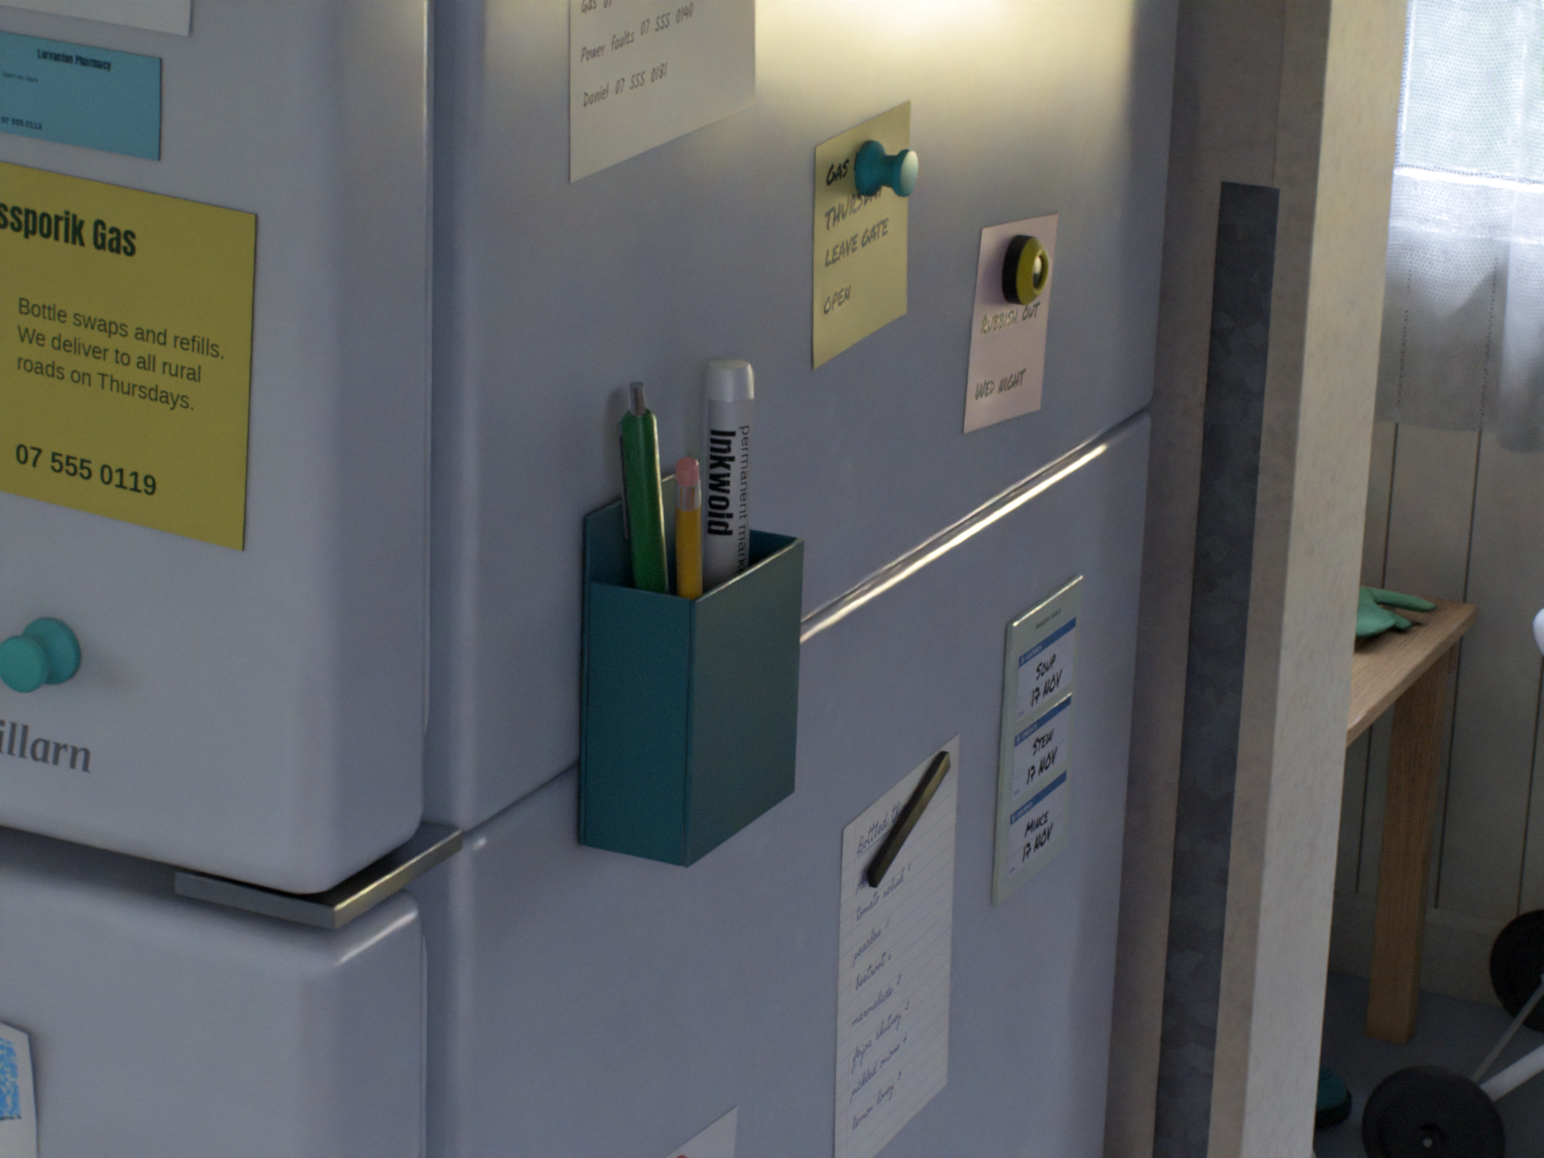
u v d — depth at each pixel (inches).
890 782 55.29
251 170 39.02
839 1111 55.52
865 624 53.49
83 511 41.09
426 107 40.43
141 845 41.99
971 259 54.86
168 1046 42.51
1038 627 59.50
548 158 42.96
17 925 43.02
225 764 41.14
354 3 38.73
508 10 41.60
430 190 41.65
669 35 45.13
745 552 46.70
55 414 40.88
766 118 47.93
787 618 47.08
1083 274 59.11
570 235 43.73
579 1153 47.87
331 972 41.63
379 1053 42.77
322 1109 42.00
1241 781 66.05
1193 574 65.41
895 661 54.71
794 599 47.18
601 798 45.92
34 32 39.75
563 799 45.88
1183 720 66.21
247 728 40.89
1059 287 58.26
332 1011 41.74
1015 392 57.26
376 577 41.00
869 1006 55.94
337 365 39.61
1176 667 66.07
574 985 46.97
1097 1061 66.03
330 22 38.47
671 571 47.19
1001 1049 61.46
